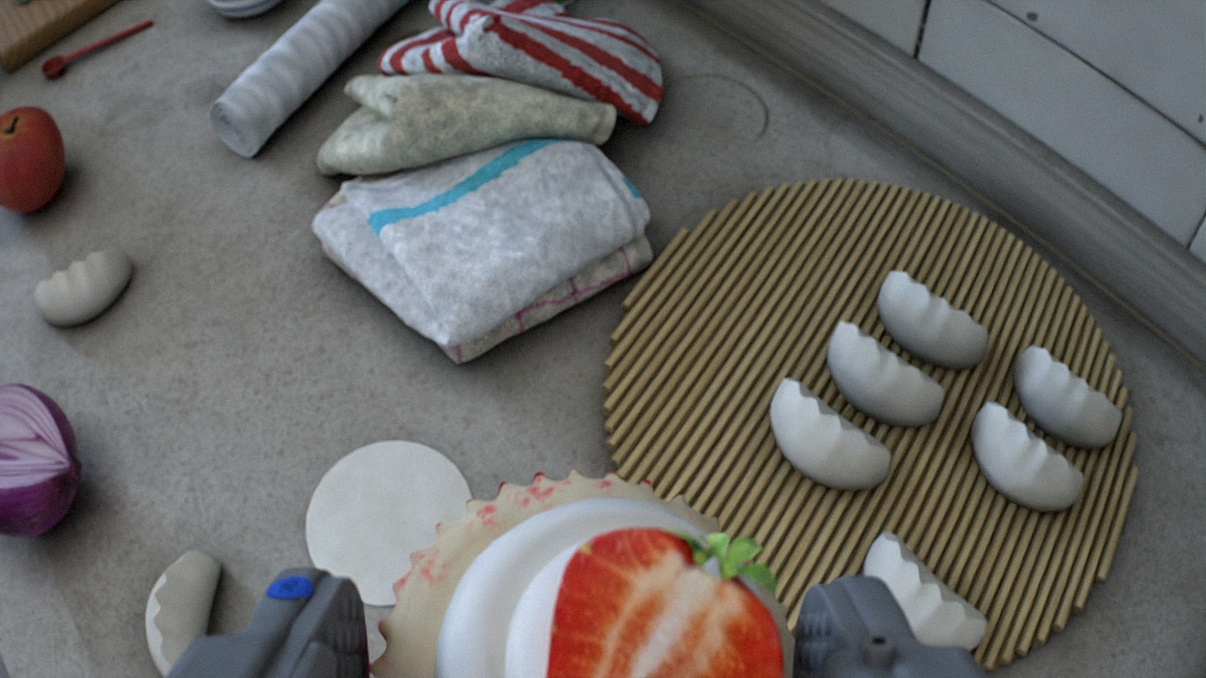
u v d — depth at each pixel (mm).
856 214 531
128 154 585
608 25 597
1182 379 476
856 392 443
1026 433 406
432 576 131
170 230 542
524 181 492
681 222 542
